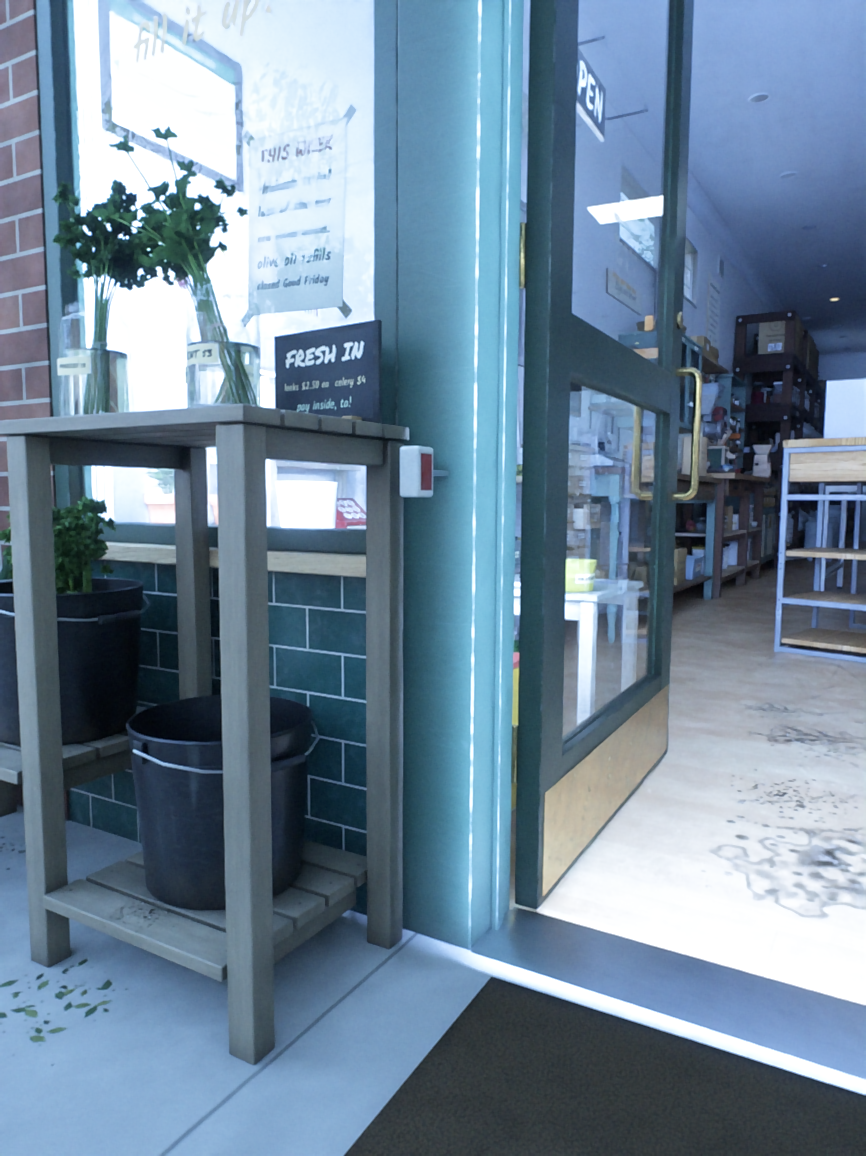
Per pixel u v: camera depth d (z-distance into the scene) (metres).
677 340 2.098
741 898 1.462
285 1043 1.068
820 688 3.091
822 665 3.520
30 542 1.169
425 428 1.248
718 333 7.829
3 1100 0.964
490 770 1.315
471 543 1.224
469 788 1.262
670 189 2.025
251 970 1.012
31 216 1.677
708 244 7.314
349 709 1.373
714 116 5.317
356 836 1.389
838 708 2.797
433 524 1.255
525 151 3.944
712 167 6.135
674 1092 0.964
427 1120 0.919
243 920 1.011
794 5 4.117
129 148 1.040
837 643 3.696
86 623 1.341
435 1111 0.932
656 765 2.188
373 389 1.191
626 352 1.693
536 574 1.341
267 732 1.009
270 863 1.028
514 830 1.756
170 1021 1.111
